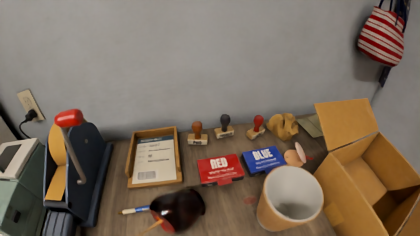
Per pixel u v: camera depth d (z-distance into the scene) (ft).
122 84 1.205
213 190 1.076
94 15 0.811
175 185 1.105
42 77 0.930
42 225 0.671
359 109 1.003
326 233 0.732
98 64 1.046
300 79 1.540
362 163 1.125
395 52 0.984
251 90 1.513
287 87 1.575
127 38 0.991
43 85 0.974
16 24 0.563
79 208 0.726
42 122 1.177
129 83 1.216
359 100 1.037
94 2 0.753
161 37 1.051
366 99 1.064
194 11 0.977
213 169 1.142
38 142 0.851
